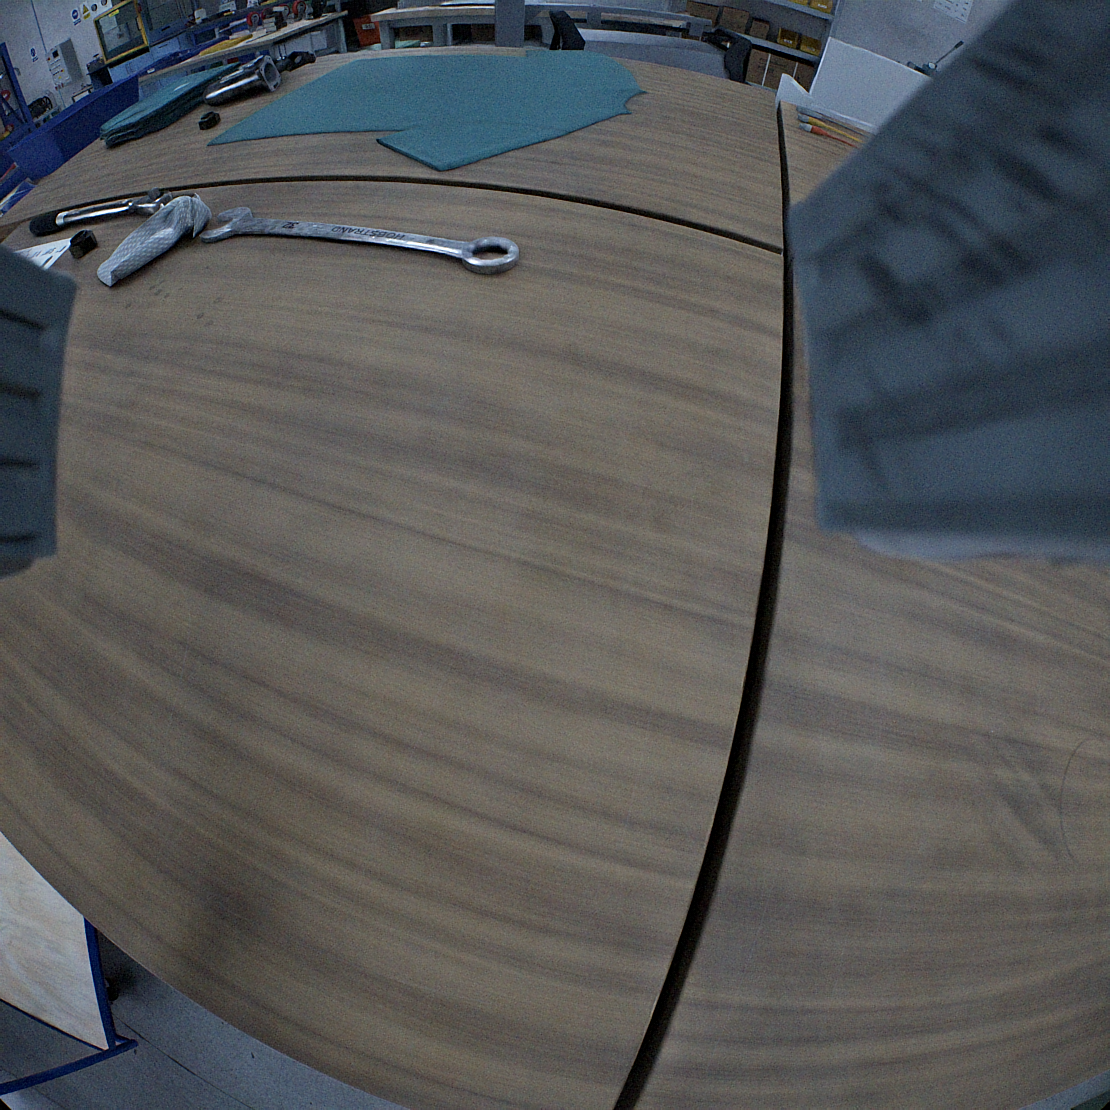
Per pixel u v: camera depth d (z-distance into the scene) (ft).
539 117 2.094
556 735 0.914
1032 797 0.837
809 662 0.986
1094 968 0.590
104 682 0.886
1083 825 0.787
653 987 0.713
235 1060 2.229
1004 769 0.873
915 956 0.705
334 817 0.825
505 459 1.165
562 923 0.766
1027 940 0.677
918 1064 0.578
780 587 1.056
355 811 0.833
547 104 2.202
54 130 2.497
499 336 1.339
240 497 1.100
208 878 0.743
